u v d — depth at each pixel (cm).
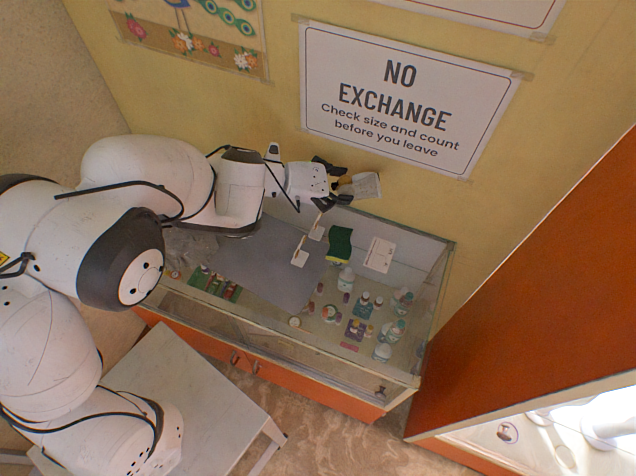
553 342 70.1
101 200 43.6
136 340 183.8
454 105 78.8
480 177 92.3
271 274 108.8
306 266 110.3
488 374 95.7
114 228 40.6
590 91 67.4
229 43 87.4
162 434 80.7
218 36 87.0
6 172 98.3
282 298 105.3
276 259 111.2
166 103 114.5
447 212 106.9
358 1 69.8
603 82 65.5
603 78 65.0
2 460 107.8
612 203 66.9
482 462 141.1
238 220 75.6
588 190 77.2
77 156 116.8
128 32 96.3
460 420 104.3
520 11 61.1
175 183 50.2
